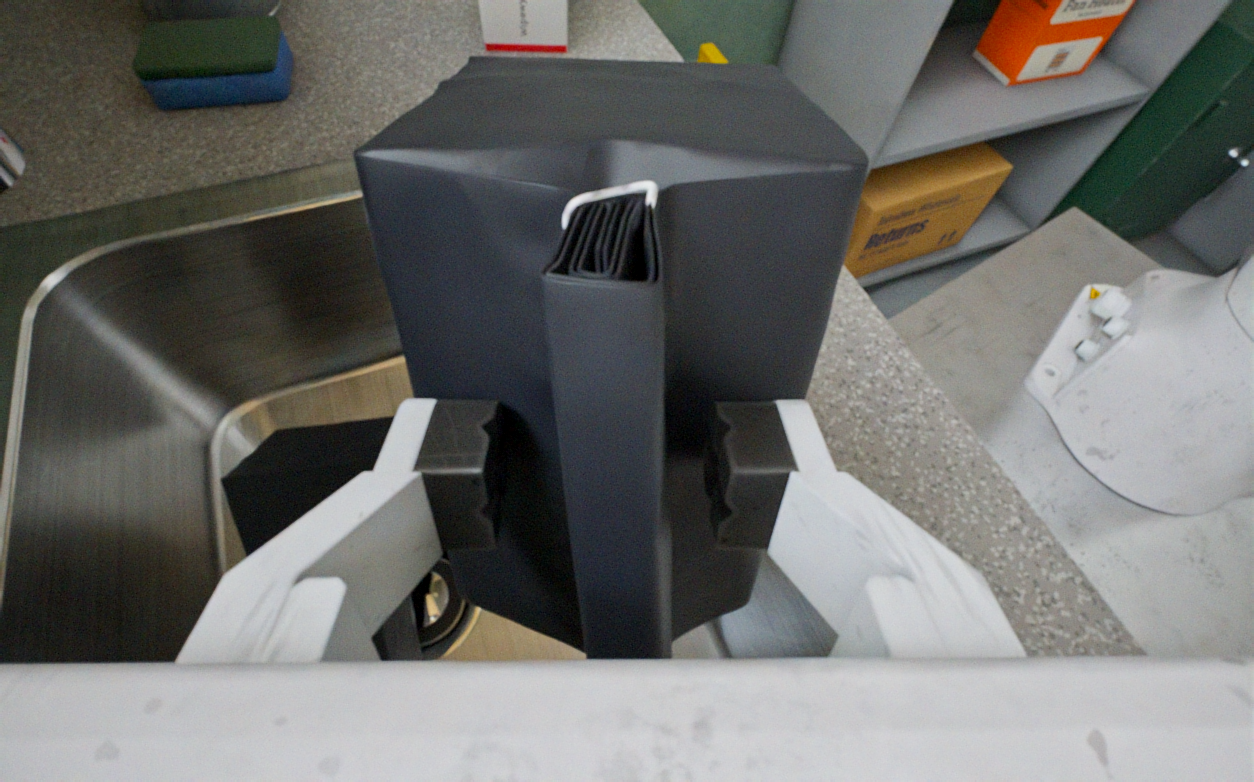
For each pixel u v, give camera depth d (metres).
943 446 0.333
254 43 0.446
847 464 0.324
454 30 0.526
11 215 0.389
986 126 1.179
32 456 0.314
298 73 0.483
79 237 0.379
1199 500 0.439
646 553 0.073
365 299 0.484
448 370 0.098
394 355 0.544
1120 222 1.600
